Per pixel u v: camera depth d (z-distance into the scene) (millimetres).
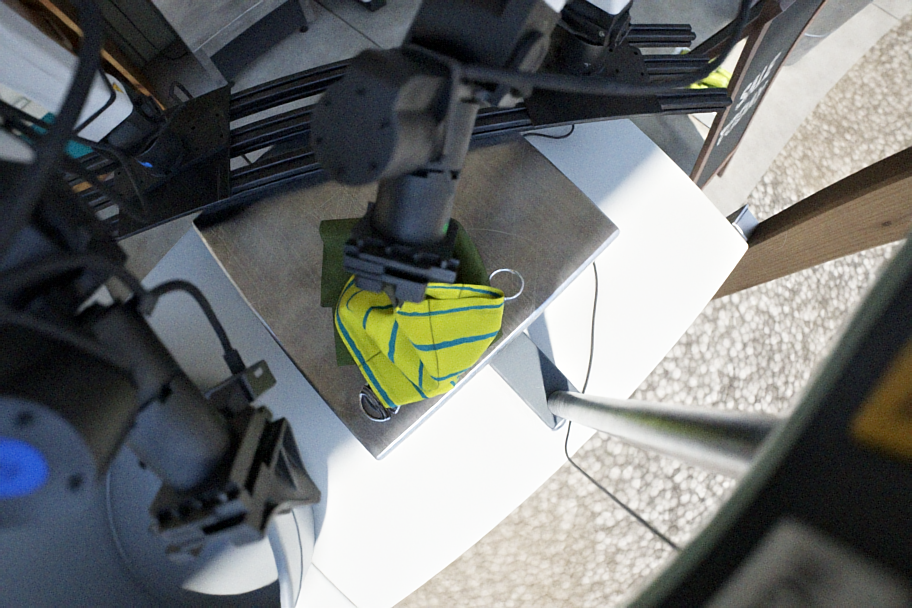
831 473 67
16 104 1017
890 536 55
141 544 513
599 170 615
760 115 1460
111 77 335
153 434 181
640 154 620
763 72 806
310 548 490
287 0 1314
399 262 281
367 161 205
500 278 501
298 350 489
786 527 63
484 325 437
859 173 444
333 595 514
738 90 734
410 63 200
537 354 526
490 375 566
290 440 279
